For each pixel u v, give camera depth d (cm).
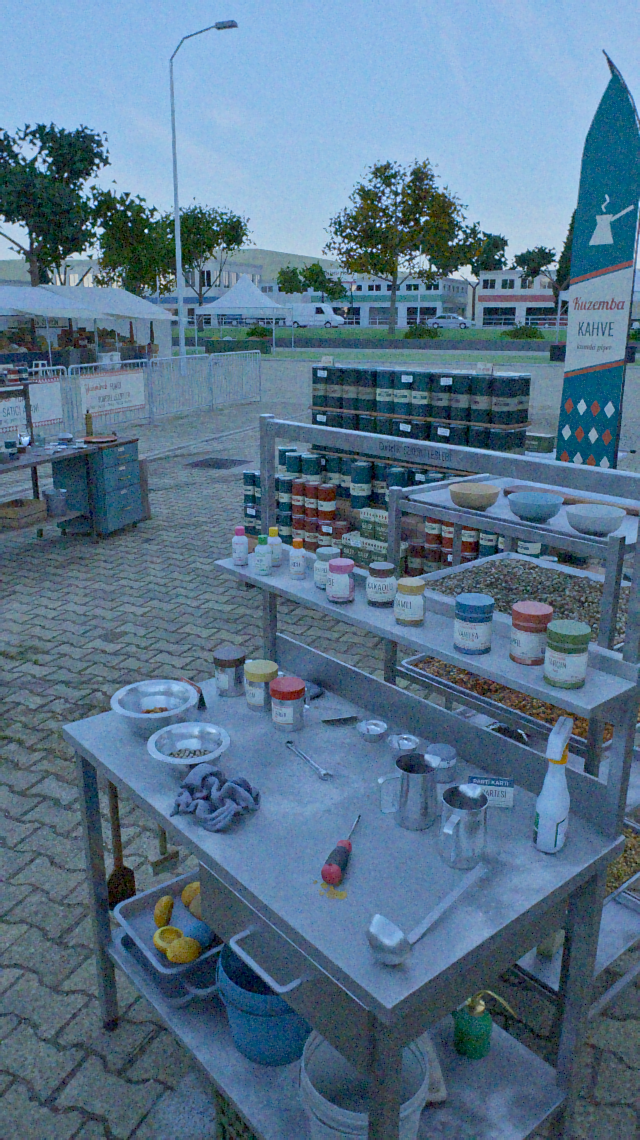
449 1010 129.3
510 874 137.0
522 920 128.8
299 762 172.1
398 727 186.8
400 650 454.2
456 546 221.1
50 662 438.8
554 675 134.2
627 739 139.7
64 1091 192.9
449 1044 174.1
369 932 115.8
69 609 518.0
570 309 534.7
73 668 430.8
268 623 216.5
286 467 538.1
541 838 141.8
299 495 511.2
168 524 731.3
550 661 134.4
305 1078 145.1
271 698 193.8
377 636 474.2
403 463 487.7
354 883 135.0
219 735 171.0
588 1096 191.5
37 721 373.6
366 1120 137.3
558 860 140.5
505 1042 174.5
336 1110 138.5
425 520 467.4
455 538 220.1
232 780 158.0
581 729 180.4
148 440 1236.9
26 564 612.6
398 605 160.4
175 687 192.1
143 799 159.7
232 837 147.1
